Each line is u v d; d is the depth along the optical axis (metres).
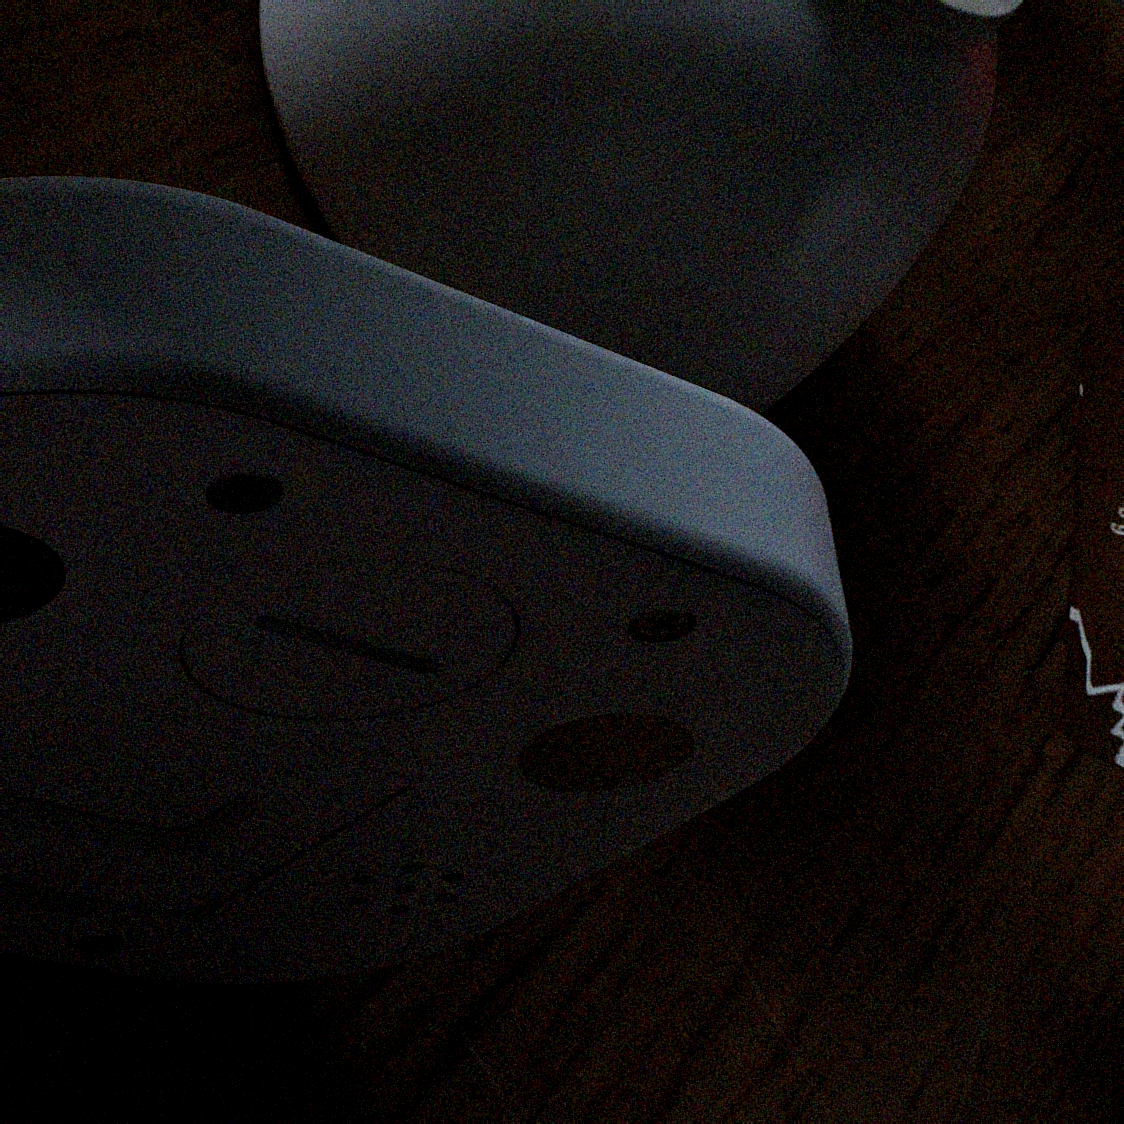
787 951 0.217
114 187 0.117
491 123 0.207
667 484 0.132
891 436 0.263
